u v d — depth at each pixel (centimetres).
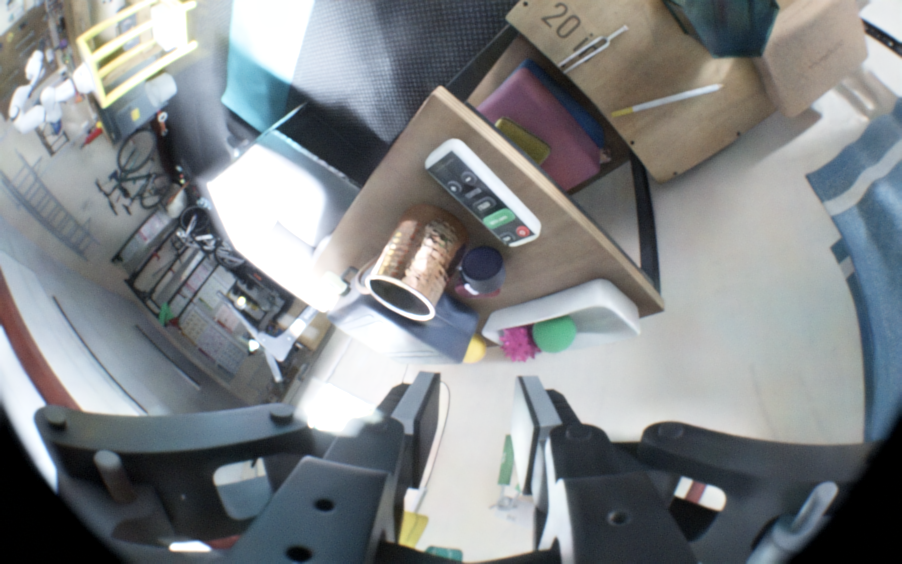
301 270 152.7
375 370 111.4
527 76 48.7
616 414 31.5
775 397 14.4
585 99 58.3
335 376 148.1
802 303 17.8
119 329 209.8
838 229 13.4
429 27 105.9
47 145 95.9
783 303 20.4
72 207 158.4
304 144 181.0
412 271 29.5
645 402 29.4
